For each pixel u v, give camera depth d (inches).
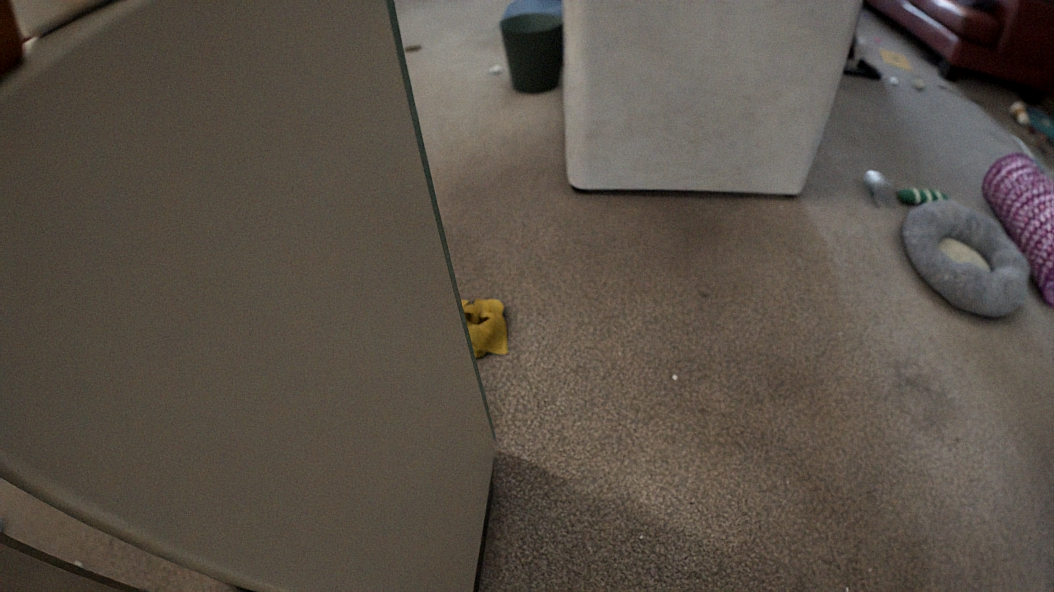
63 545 28.81
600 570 28.54
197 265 6.10
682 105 43.33
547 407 36.58
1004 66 70.83
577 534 30.21
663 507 30.91
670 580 27.70
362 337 11.89
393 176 13.19
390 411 13.90
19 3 5.28
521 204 52.67
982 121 67.28
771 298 42.06
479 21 99.09
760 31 36.62
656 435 34.44
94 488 4.25
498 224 50.69
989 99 74.87
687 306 42.06
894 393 34.53
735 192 52.50
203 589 27.73
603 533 30.12
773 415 34.57
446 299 19.37
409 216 14.71
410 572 15.60
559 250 47.56
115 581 16.59
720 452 33.10
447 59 83.81
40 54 3.88
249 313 7.40
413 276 15.43
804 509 29.61
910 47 92.26
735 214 49.94
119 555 28.83
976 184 53.59
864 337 38.44
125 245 4.77
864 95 70.84
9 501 30.89
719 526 29.64
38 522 29.89
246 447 7.31
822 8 33.94
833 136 60.96
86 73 3.78
